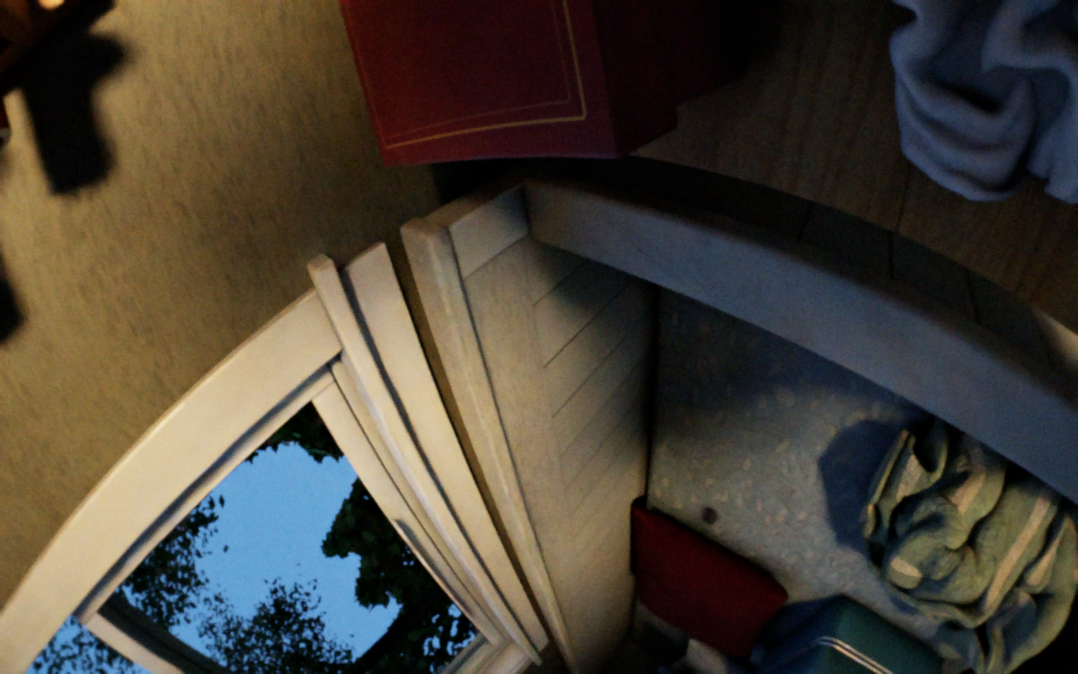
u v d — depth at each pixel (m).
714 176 0.330
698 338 0.567
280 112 0.239
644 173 0.352
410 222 0.311
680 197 0.305
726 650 0.777
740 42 0.155
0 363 0.089
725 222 0.228
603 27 0.082
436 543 0.623
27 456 0.114
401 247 0.366
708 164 0.206
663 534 0.794
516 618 0.801
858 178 0.144
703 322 0.546
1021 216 0.078
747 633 0.677
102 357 0.172
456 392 0.405
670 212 0.248
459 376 0.373
